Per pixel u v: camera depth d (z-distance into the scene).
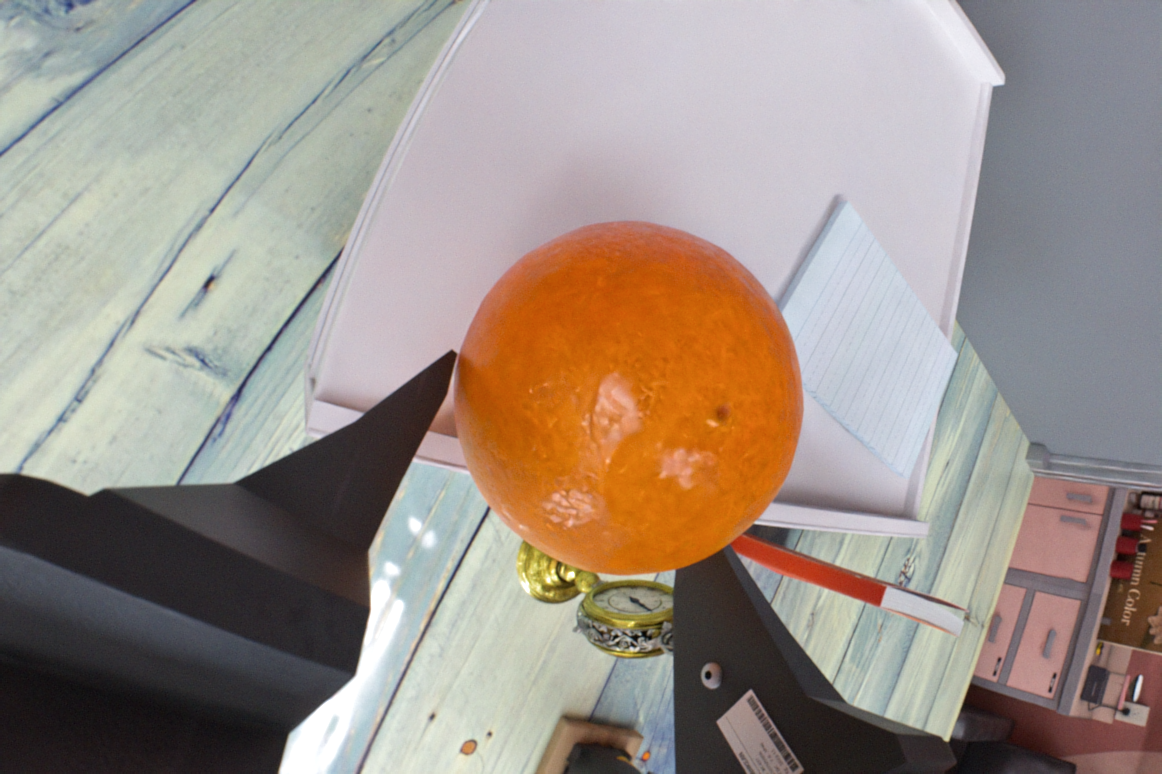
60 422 0.137
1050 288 0.699
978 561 0.942
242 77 0.194
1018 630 1.826
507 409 0.084
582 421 0.084
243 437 0.207
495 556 0.328
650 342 0.090
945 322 0.304
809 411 0.225
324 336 0.144
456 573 0.305
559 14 0.132
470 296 0.121
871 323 0.242
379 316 0.103
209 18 0.175
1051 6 0.402
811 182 0.221
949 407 0.833
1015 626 1.846
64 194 0.135
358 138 0.251
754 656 0.115
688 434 0.092
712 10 0.176
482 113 0.119
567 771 0.337
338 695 0.233
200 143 0.182
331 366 0.094
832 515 0.217
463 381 0.089
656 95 0.162
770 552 0.399
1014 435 1.044
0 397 0.118
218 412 0.197
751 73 0.192
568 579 0.346
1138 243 0.578
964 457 0.879
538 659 0.346
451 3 0.284
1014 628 1.840
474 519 0.318
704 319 0.097
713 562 0.132
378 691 0.253
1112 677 1.922
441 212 0.114
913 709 0.787
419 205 0.109
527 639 0.341
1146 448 0.951
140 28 0.151
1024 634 1.809
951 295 0.307
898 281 0.256
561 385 0.084
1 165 0.114
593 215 0.148
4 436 0.119
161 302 0.174
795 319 0.208
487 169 0.122
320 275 0.241
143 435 0.166
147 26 0.153
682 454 0.091
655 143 0.163
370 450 0.059
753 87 0.194
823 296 0.219
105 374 0.153
